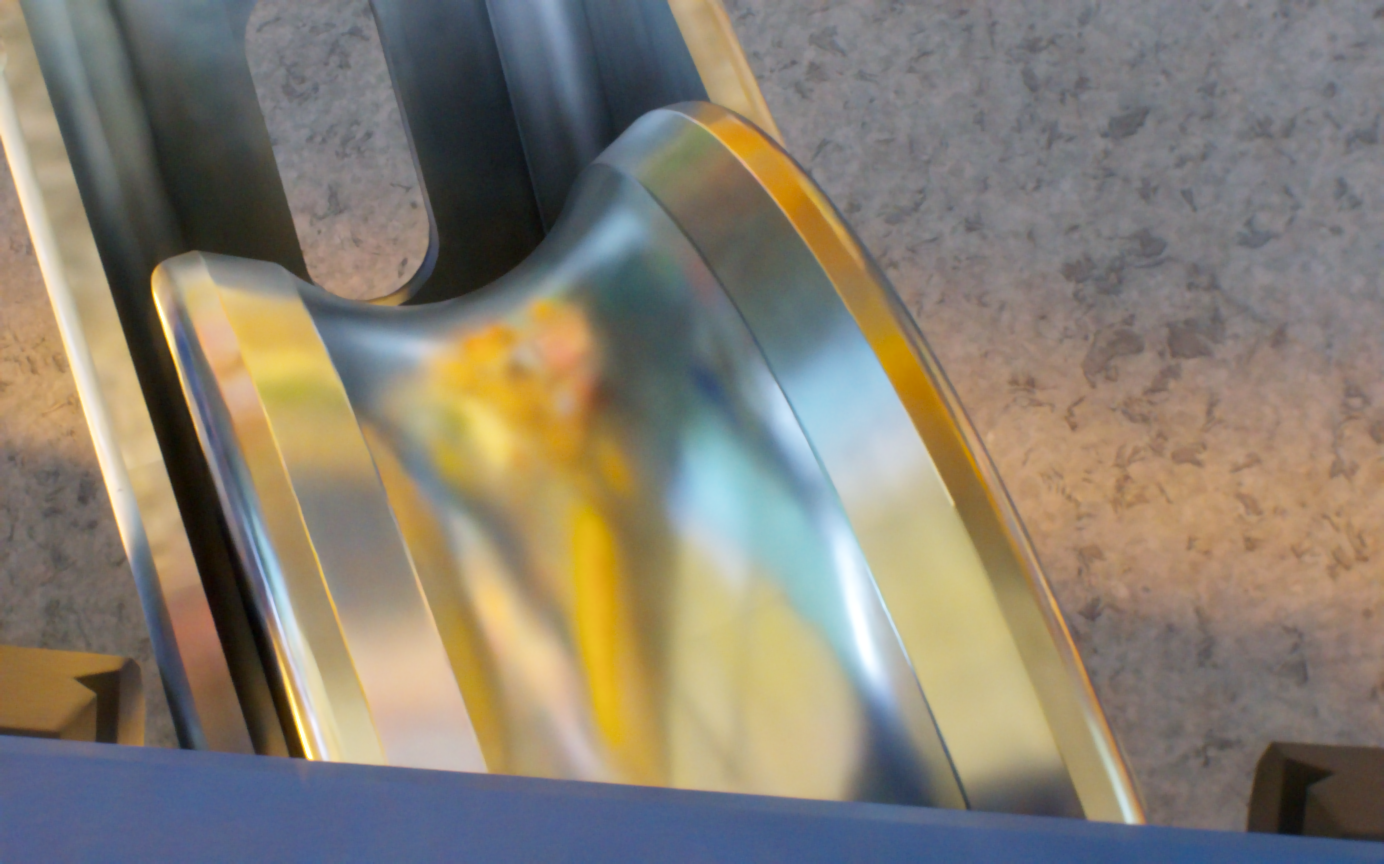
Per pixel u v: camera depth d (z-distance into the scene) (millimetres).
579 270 129
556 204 176
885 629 106
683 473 114
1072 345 1266
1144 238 1272
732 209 120
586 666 110
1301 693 1169
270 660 132
